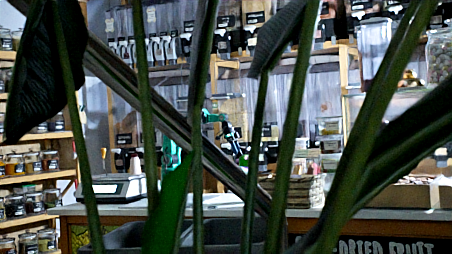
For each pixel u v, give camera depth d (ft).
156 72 16.996
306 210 8.778
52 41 2.385
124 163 15.293
